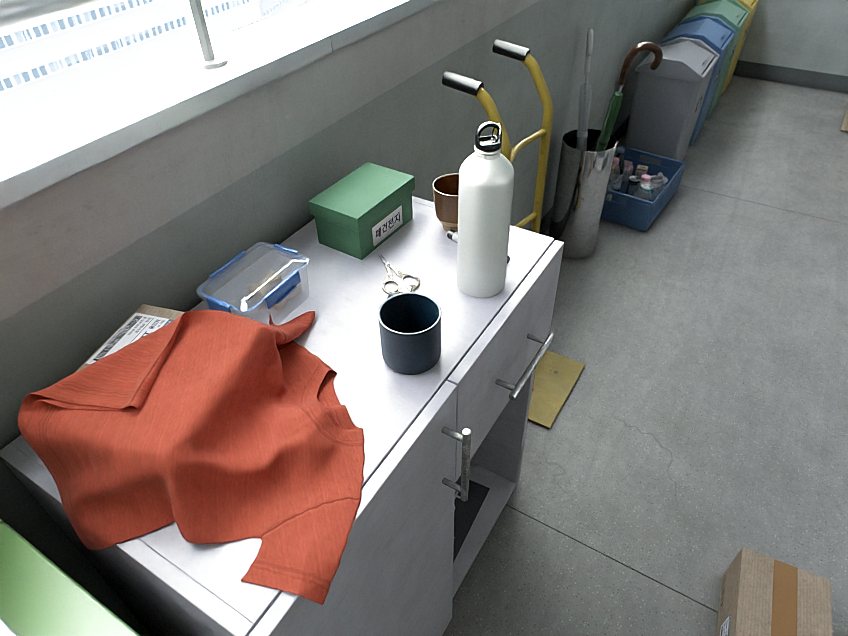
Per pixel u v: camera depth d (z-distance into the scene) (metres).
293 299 0.965
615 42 2.559
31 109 0.801
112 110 0.792
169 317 0.801
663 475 1.673
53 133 0.741
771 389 1.901
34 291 0.735
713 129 3.333
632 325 2.141
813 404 1.851
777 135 3.259
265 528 0.662
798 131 3.290
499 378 1.001
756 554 1.344
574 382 1.929
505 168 0.825
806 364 1.978
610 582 1.452
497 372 0.978
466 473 0.859
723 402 1.865
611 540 1.533
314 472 0.707
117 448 0.639
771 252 2.452
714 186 2.863
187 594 0.611
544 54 1.909
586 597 1.427
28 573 0.601
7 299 0.710
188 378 0.713
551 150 2.302
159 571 0.630
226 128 0.907
